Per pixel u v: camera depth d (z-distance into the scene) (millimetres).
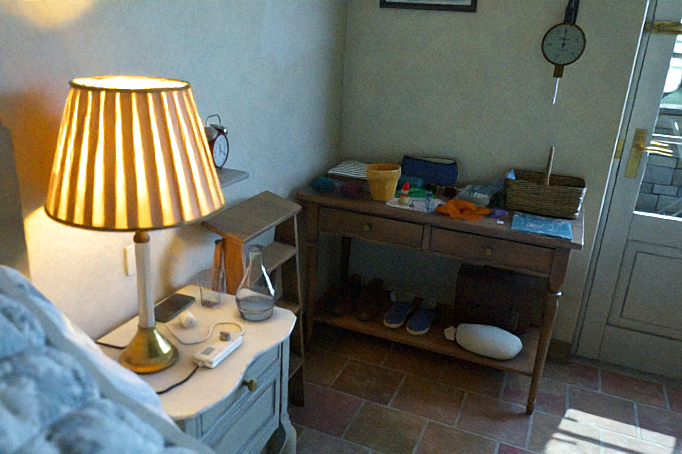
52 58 1174
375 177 2224
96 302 1420
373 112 2635
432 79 2486
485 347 2268
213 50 1677
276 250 1941
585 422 2230
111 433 619
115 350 1365
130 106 1032
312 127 2418
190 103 1134
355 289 2670
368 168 2246
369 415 2194
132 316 1557
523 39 2298
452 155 2549
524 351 2345
